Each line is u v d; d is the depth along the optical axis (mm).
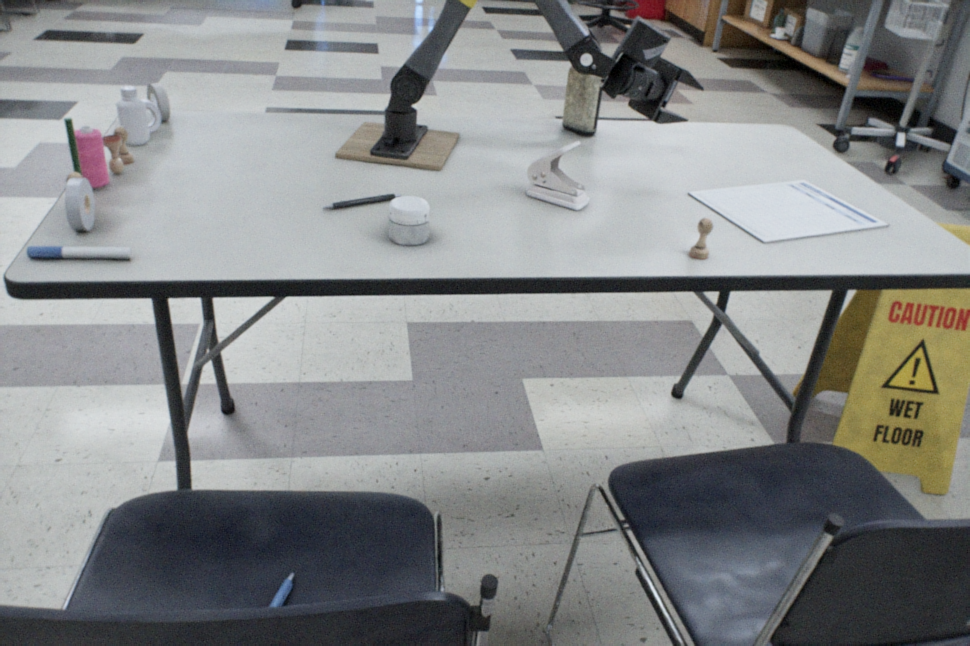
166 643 611
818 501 1259
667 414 2175
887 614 826
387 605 610
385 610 623
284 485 1844
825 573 771
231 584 1049
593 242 1303
